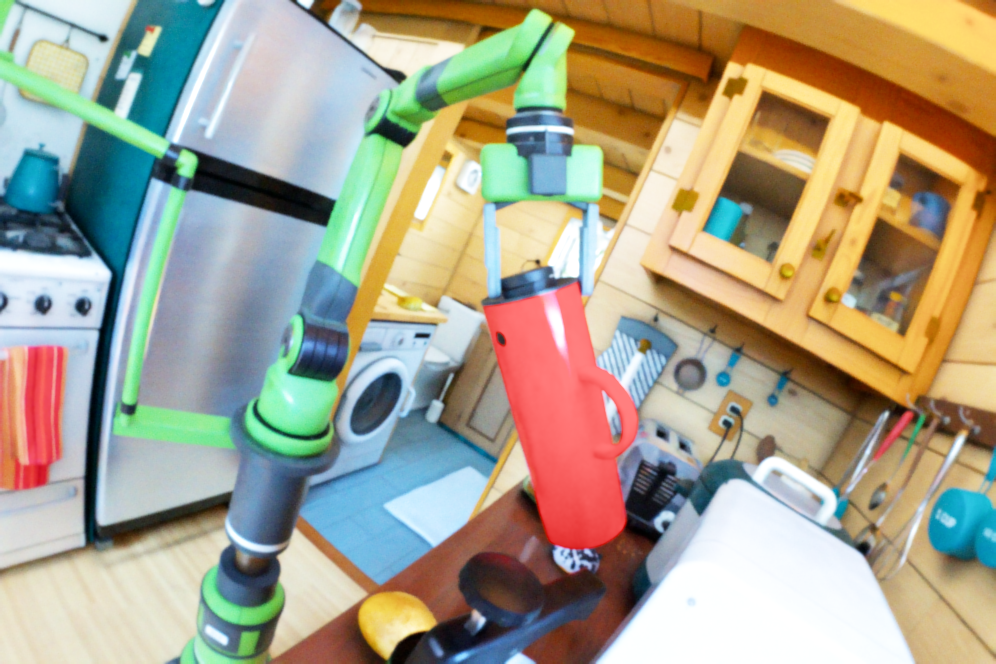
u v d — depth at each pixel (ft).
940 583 1.286
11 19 2.326
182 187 1.352
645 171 3.685
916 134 2.031
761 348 3.358
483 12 3.983
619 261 3.819
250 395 4.359
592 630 1.754
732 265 2.523
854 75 2.167
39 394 2.378
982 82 1.309
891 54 1.587
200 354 3.588
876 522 2.022
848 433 2.981
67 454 2.931
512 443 4.229
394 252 5.141
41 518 2.832
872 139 2.162
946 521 1.291
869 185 2.146
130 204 2.774
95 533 3.516
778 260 2.408
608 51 3.771
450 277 12.064
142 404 3.234
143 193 2.689
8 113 2.743
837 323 2.272
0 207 2.772
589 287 1.446
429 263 10.889
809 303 2.393
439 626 0.634
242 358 4.051
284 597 2.395
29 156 2.604
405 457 8.591
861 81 2.151
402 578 1.616
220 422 1.935
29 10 2.417
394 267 9.797
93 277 2.634
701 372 3.467
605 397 3.777
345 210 1.810
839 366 2.324
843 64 2.189
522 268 11.105
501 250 11.495
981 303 1.810
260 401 1.897
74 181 3.460
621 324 3.732
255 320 3.988
